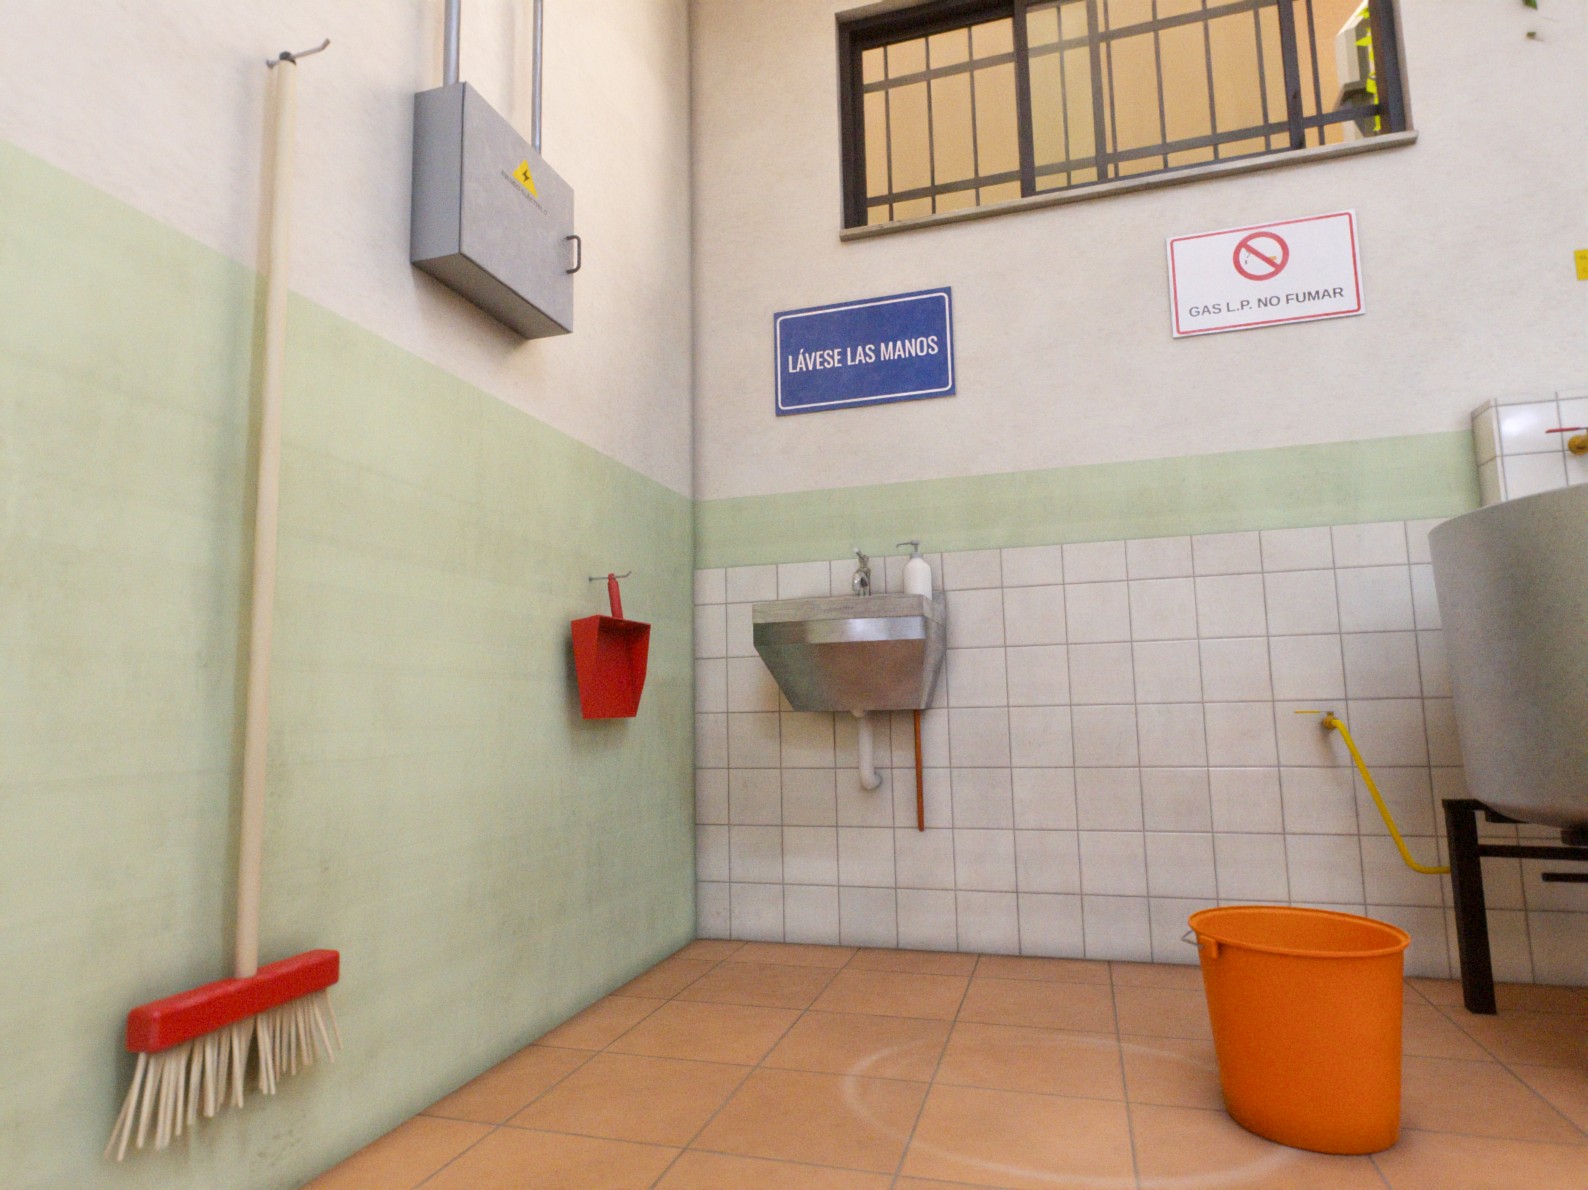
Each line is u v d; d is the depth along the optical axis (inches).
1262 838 81.87
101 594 38.96
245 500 46.07
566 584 75.06
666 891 89.78
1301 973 48.31
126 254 40.84
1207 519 86.34
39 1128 35.56
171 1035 38.62
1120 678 86.77
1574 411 75.39
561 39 79.20
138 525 40.68
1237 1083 51.14
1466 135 83.46
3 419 35.72
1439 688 79.17
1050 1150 49.04
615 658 79.50
